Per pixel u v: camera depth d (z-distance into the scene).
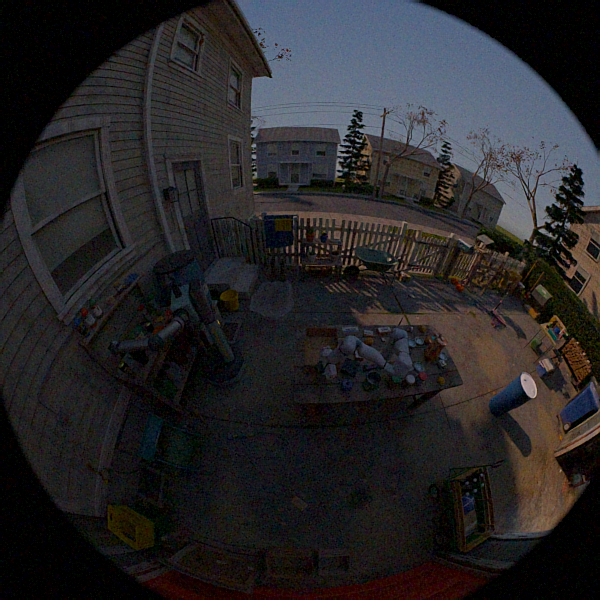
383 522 0.893
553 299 2.668
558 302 2.426
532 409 1.391
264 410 1.786
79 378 0.626
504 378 1.953
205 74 1.043
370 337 1.607
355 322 2.844
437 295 3.549
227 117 2.404
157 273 1.483
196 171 2.183
